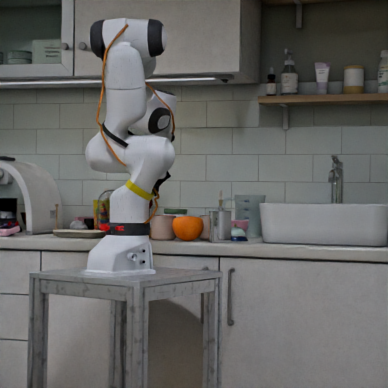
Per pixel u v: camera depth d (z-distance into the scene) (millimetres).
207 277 2418
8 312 2827
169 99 2792
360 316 2504
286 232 2638
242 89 3172
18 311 2817
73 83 3231
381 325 2487
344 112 3065
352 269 2512
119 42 2377
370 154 3037
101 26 2393
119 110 2352
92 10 3007
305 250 2542
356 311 2508
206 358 2465
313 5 3111
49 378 2783
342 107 3067
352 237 2582
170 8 2926
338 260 2544
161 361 2676
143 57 2526
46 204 3090
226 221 2690
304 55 3118
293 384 2558
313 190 3093
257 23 3103
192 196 3222
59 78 3099
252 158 3158
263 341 2585
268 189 3139
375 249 2487
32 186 3024
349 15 3074
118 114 2356
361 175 3045
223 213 2679
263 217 2666
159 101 2766
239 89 3175
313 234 2614
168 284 2273
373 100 2920
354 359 2508
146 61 2542
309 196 3096
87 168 3345
